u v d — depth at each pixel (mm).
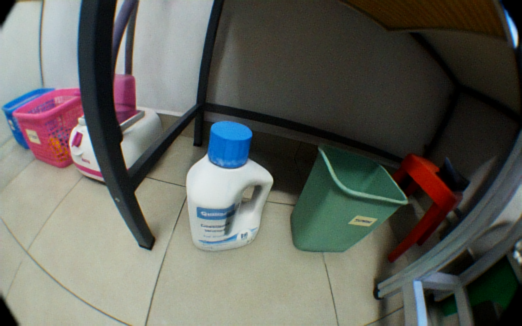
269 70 563
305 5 411
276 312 248
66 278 135
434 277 194
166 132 346
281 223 452
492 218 78
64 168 336
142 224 250
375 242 445
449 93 517
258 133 705
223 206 240
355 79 565
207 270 296
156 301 206
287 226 448
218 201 233
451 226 438
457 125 501
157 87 577
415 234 328
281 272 329
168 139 340
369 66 526
